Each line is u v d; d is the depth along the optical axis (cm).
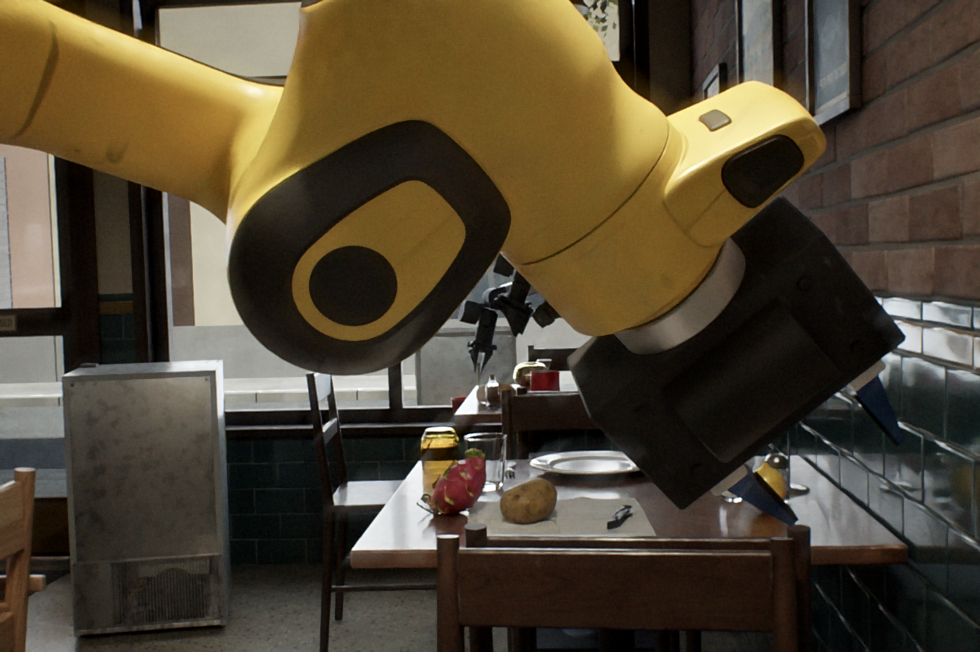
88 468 378.1
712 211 46.6
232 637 379.1
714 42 376.3
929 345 157.1
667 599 128.3
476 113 43.4
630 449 51.7
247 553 473.4
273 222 43.6
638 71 449.3
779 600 126.0
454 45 42.4
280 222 43.4
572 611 130.0
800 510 192.9
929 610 160.2
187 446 382.6
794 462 238.3
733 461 52.5
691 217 46.3
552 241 46.4
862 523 182.2
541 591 130.4
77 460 377.4
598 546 135.7
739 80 310.0
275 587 438.0
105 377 377.6
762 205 47.1
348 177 42.9
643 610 128.7
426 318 45.1
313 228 42.8
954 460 148.1
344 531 393.0
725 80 350.5
